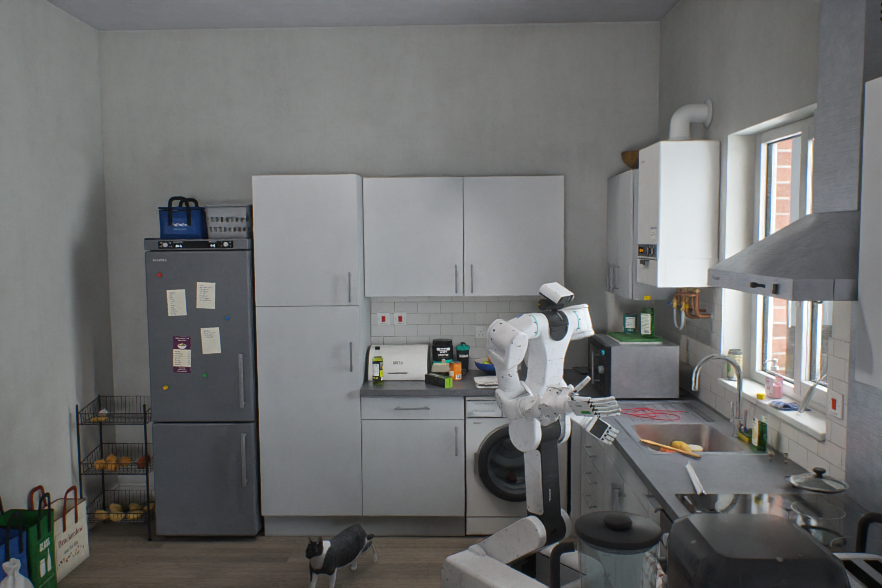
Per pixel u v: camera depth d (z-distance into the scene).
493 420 4.245
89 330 4.520
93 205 4.582
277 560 4.025
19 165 3.801
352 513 4.263
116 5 4.158
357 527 3.842
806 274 1.791
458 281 4.392
